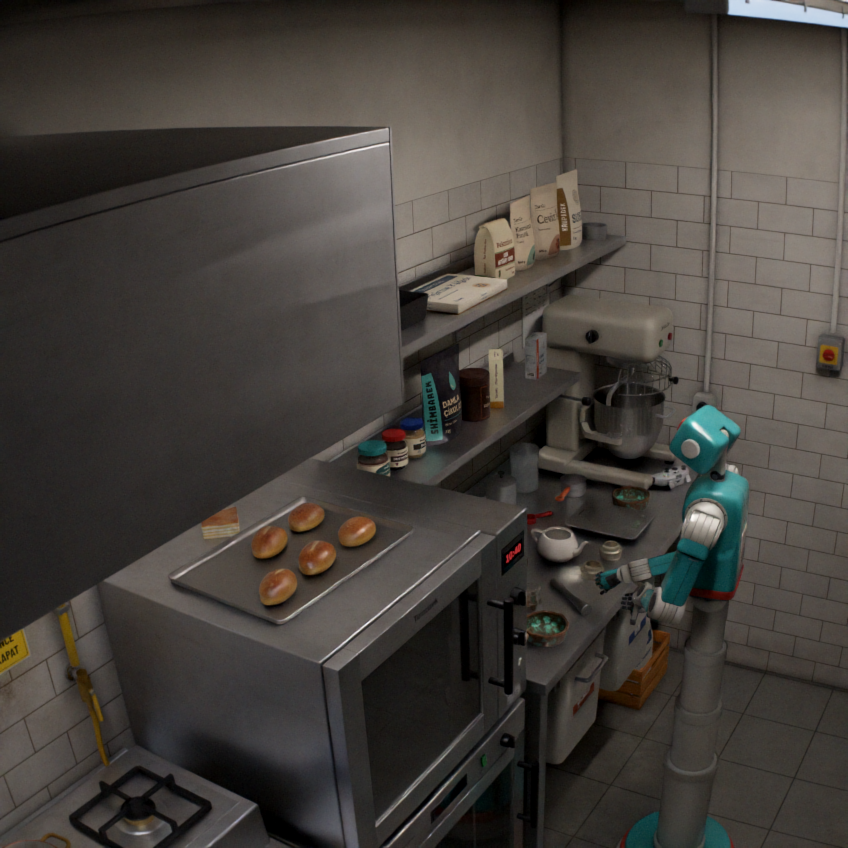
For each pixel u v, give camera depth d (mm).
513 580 2443
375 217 1373
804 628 3939
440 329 2725
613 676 3324
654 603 2506
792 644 3992
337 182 1289
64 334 964
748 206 3490
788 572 3897
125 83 1999
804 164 3328
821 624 3893
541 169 3661
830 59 3140
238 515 2443
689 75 3424
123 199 995
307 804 2073
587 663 3010
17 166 1273
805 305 3507
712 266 3620
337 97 2608
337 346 1354
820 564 3812
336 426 1384
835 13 2061
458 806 2430
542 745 2779
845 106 3158
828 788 3388
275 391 1261
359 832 2030
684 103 3473
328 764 1981
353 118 2683
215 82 2223
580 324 3594
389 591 2108
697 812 2883
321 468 2679
